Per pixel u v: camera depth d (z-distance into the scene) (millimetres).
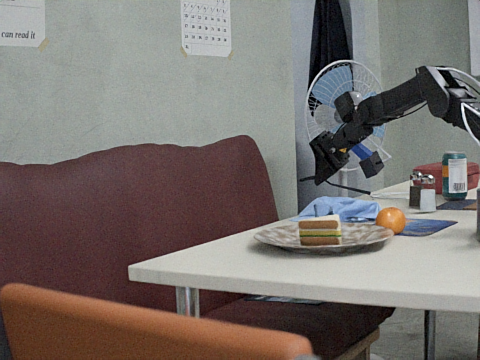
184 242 2192
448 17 4075
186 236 2206
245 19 2821
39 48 1940
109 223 1952
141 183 2091
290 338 611
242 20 2803
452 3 4054
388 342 3168
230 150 2532
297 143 4618
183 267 1253
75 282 1802
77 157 2076
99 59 2144
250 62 2855
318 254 1319
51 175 1837
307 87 4551
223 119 2701
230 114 2740
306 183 4612
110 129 2191
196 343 654
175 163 2253
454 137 4125
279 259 1290
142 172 2107
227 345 635
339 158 1937
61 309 760
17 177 1737
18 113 1886
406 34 4209
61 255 1784
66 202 1842
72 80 2053
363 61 4040
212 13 2630
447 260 1213
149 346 690
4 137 1847
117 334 713
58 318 764
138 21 2289
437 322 3412
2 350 841
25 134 1909
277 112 3036
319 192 4574
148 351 693
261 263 1263
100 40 2146
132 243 2004
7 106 1854
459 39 4056
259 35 2910
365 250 1335
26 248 1696
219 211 2372
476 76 3971
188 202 2250
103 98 2163
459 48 4061
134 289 1975
